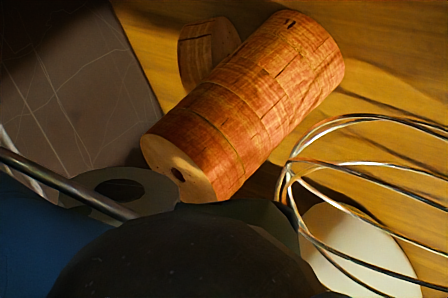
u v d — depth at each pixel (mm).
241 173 275
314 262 334
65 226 112
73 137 377
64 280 102
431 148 297
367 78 295
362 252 338
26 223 112
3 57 346
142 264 97
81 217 117
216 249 100
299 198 379
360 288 334
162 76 390
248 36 325
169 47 369
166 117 276
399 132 303
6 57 347
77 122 377
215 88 278
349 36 287
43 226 111
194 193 280
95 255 101
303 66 286
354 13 278
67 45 365
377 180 253
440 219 320
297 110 287
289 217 195
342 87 308
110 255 100
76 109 375
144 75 397
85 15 368
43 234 110
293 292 101
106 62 380
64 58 365
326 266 333
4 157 124
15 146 359
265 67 282
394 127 303
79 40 368
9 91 351
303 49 288
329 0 282
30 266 107
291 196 304
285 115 283
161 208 181
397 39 273
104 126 387
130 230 105
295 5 295
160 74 390
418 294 353
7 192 118
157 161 283
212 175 266
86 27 369
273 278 99
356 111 311
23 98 357
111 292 96
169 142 267
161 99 405
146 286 95
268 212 184
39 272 107
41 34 356
